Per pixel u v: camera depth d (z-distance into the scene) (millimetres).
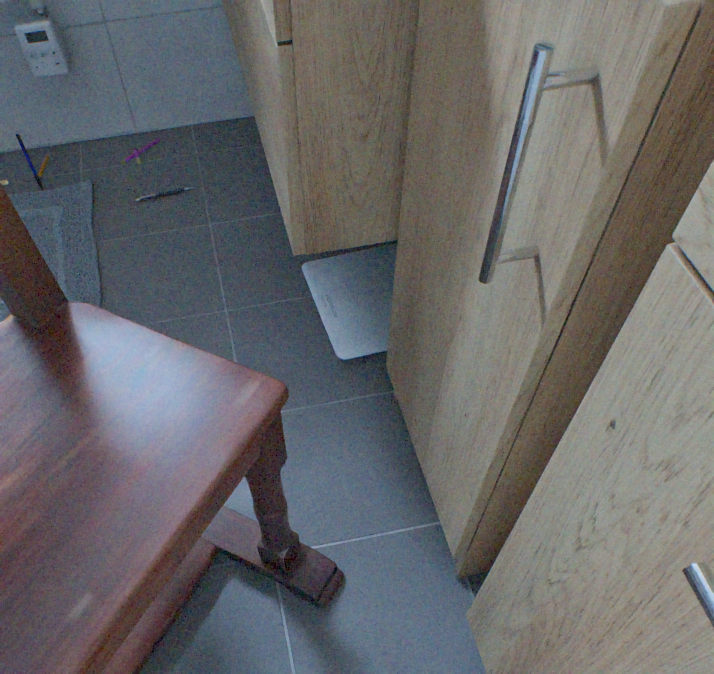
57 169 1579
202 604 981
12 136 1598
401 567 1002
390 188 826
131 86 1554
